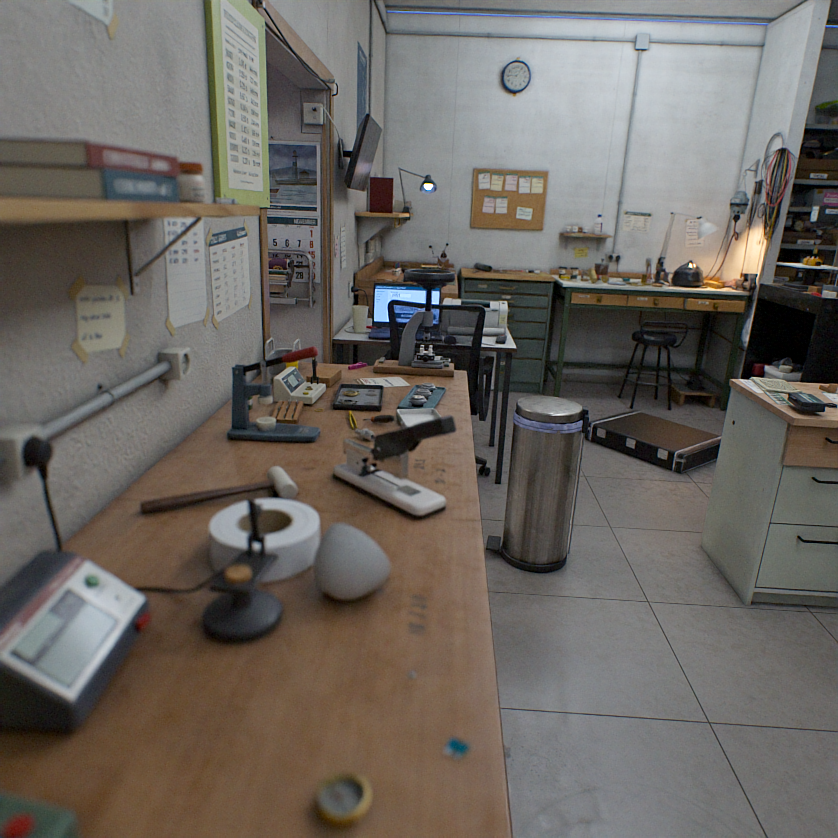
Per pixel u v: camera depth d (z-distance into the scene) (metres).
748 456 2.459
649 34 4.713
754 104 4.827
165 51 1.228
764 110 4.665
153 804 0.553
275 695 0.681
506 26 4.782
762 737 1.801
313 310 3.085
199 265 1.451
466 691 0.699
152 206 0.778
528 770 1.661
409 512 1.085
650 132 4.953
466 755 0.617
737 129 4.917
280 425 1.461
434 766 0.603
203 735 0.626
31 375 0.880
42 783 0.568
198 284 1.451
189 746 0.613
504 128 4.994
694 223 5.135
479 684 0.710
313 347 1.369
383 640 0.775
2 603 0.654
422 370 2.015
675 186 5.062
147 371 1.189
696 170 5.019
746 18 4.609
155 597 0.839
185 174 1.028
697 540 2.897
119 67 1.065
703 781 1.651
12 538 0.859
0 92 0.791
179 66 1.294
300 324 3.109
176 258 1.326
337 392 1.738
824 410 2.146
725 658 2.121
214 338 1.575
